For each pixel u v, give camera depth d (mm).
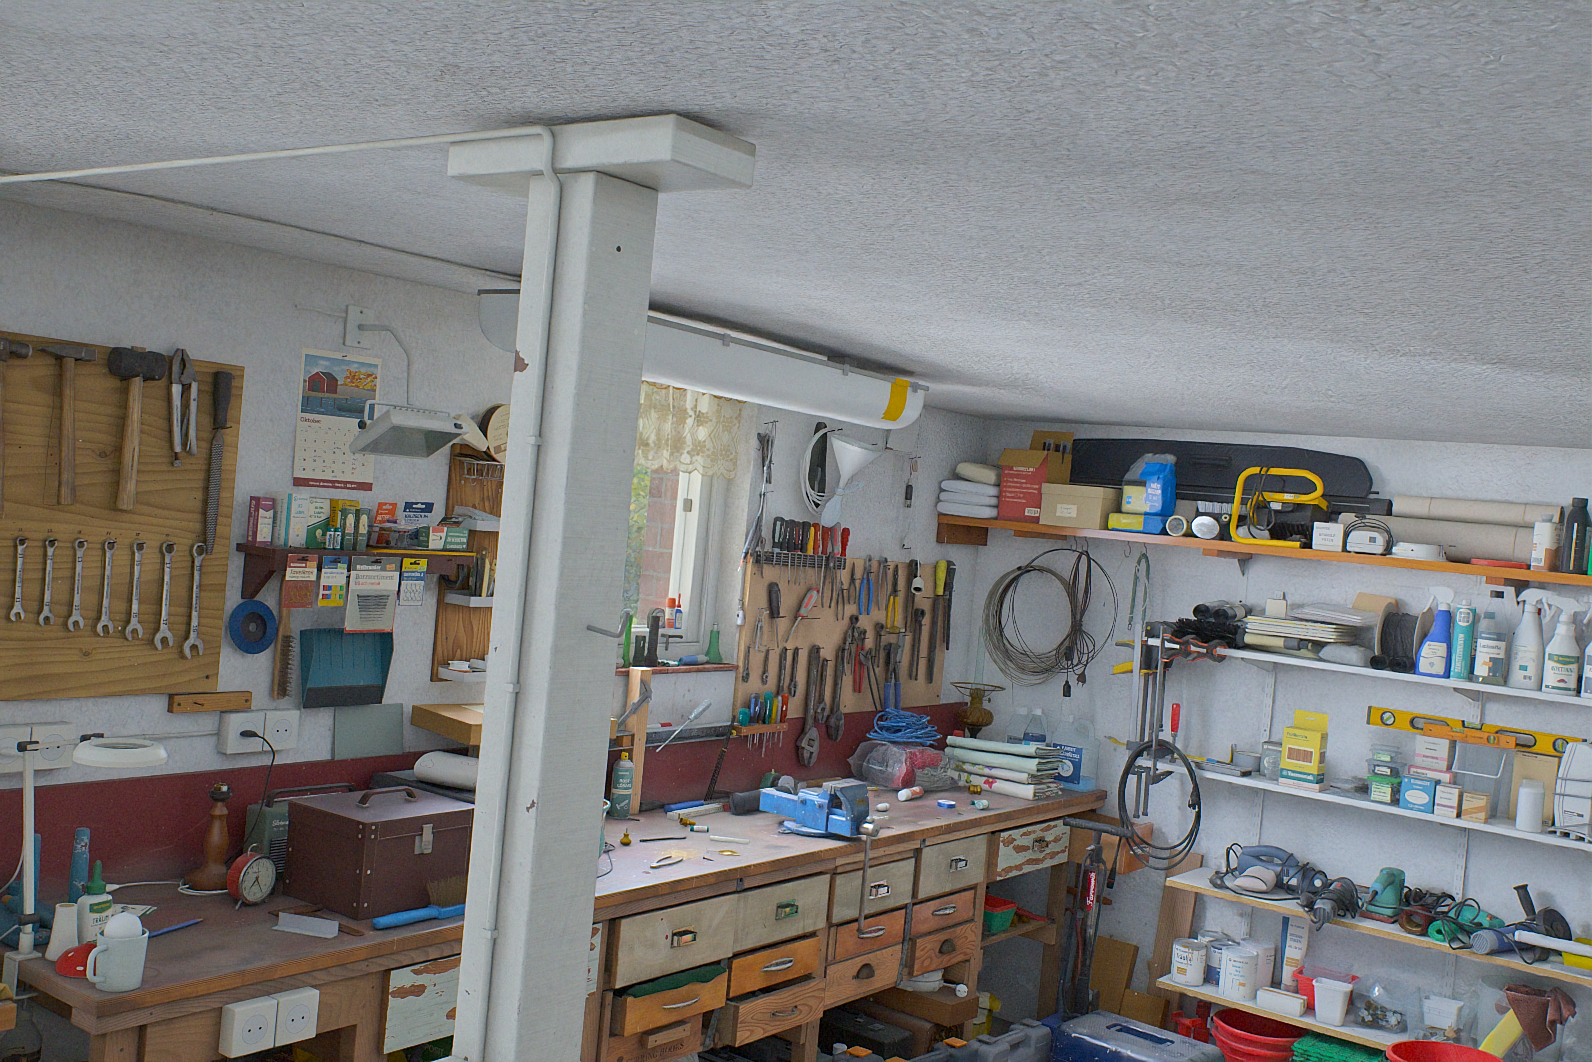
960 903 4705
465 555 3624
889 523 5249
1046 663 5536
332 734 3543
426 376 3666
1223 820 5126
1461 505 4652
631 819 4193
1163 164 1504
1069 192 1681
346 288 3470
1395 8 1016
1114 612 5387
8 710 2959
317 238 3029
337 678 3508
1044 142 1463
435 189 2306
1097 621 5424
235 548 3308
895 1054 4537
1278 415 4414
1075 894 5369
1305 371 3300
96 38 1440
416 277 3513
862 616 5132
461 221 2642
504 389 3858
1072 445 5487
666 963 3614
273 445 3359
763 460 4673
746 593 4654
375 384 3552
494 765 1608
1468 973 4659
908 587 5335
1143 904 5282
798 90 1364
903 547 5289
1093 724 5418
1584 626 4508
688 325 3613
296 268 3366
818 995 4075
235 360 3270
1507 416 3774
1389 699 4825
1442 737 4597
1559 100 1184
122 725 3142
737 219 2203
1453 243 1754
